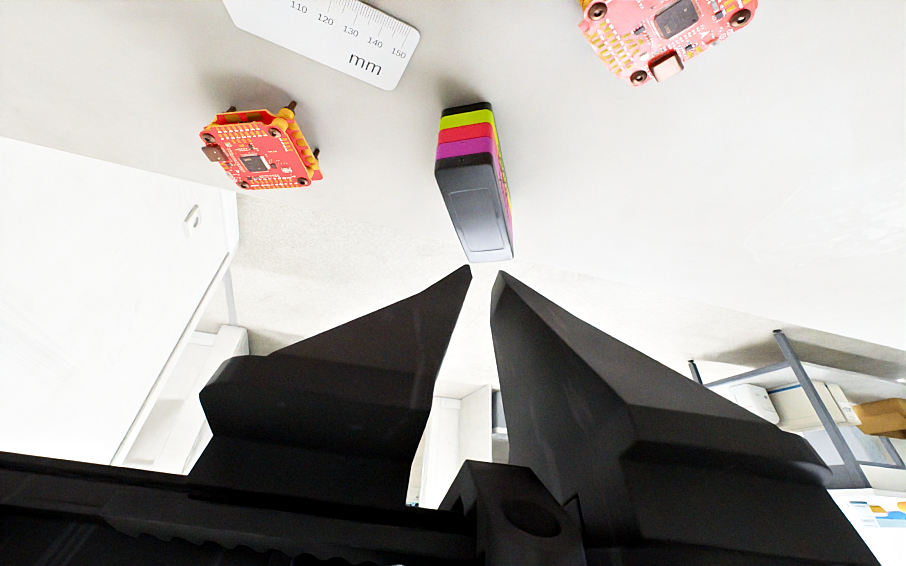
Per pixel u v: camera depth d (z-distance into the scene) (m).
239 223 1.591
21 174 0.535
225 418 0.055
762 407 2.237
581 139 0.199
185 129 0.206
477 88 0.178
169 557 0.055
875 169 0.205
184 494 0.058
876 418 2.420
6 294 0.572
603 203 0.237
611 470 0.055
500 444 3.571
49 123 0.207
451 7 0.150
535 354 0.086
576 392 0.068
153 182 0.876
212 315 2.373
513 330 0.101
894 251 0.261
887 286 0.297
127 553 0.055
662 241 0.265
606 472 0.056
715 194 0.226
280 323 2.417
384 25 0.156
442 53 0.166
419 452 4.751
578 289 1.893
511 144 0.204
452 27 0.157
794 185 0.217
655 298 1.928
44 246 0.615
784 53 0.158
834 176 0.210
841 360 2.467
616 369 0.066
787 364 2.047
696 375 2.510
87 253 0.724
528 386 0.088
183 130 0.206
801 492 0.054
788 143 0.194
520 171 0.219
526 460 0.084
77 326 0.762
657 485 0.051
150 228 0.927
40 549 0.053
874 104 0.175
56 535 0.055
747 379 2.261
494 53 0.164
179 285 1.214
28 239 0.580
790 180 0.214
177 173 0.234
